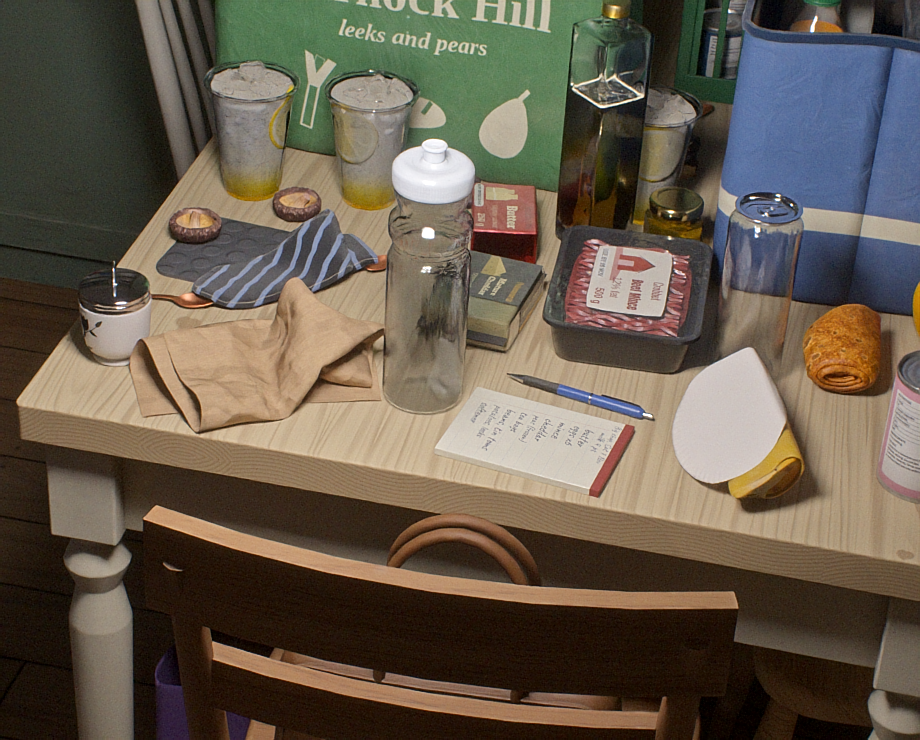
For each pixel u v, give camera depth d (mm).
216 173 2180
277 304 1876
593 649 1432
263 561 1442
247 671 1543
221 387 1795
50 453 1851
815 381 1878
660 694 1458
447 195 1705
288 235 2037
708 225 2144
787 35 1873
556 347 1904
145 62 3121
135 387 1834
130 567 2807
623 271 1958
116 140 3205
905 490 1752
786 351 1946
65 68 3157
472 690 1677
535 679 1449
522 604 1413
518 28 2094
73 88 3173
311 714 1545
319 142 2215
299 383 1807
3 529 2862
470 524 1635
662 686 1454
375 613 1437
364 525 1844
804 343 1905
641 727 1514
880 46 1871
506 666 1445
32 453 3014
